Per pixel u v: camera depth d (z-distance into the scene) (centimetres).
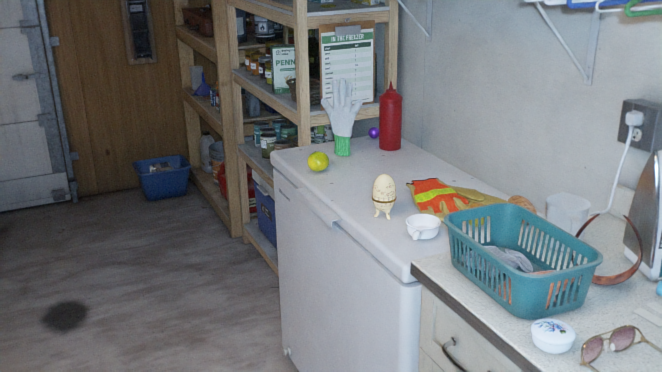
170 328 282.2
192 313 292.6
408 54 250.6
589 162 176.1
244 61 329.8
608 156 169.8
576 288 132.3
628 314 126.2
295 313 240.0
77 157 409.0
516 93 198.1
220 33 320.1
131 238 362.7
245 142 335.8
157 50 407.7
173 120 426.7
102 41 392.7
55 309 297.6
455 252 140.7
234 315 290.6
